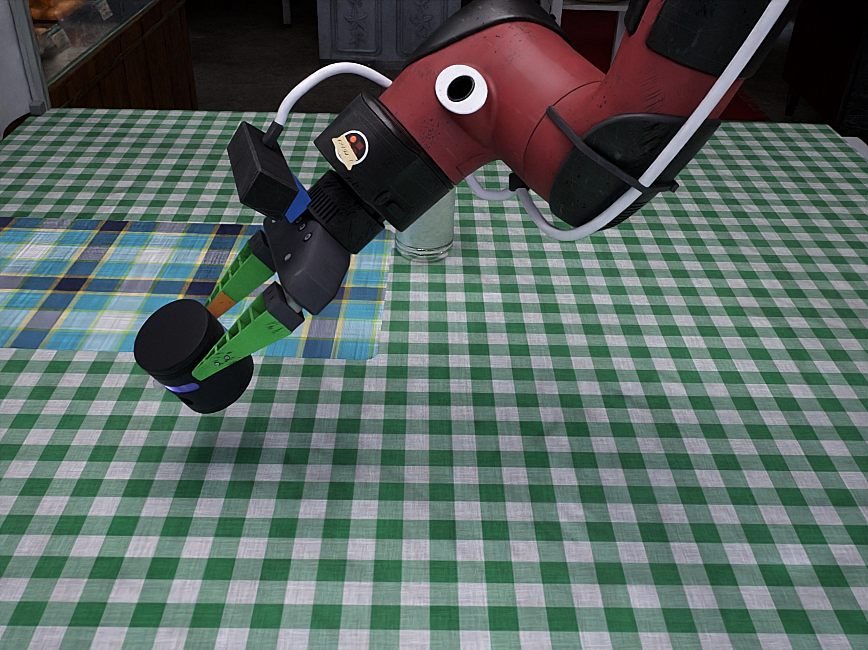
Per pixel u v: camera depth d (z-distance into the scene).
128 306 0.899
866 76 2.927
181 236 1.033
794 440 0.745
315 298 0.577
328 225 0.600
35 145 1.266
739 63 0.432
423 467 0.706
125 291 0.924
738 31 0.438
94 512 0.655
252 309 0.597
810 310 0.928
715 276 0.985
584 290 0.952
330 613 0.582
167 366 0.608
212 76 3.852
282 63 4.043
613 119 0.478
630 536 0.647
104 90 2.033
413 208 0.603
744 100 3.734
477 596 0.597
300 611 0.583
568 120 0.507
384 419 0.756
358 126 0.559
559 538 0.644
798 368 0.836
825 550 0.640
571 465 0.712
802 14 3.328
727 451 0.731
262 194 0.541
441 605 0.590
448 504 0.671
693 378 0.818
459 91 0.657
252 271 0.665
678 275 0.985
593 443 0.736
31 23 1.325
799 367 0.838
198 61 4.038
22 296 0.910
